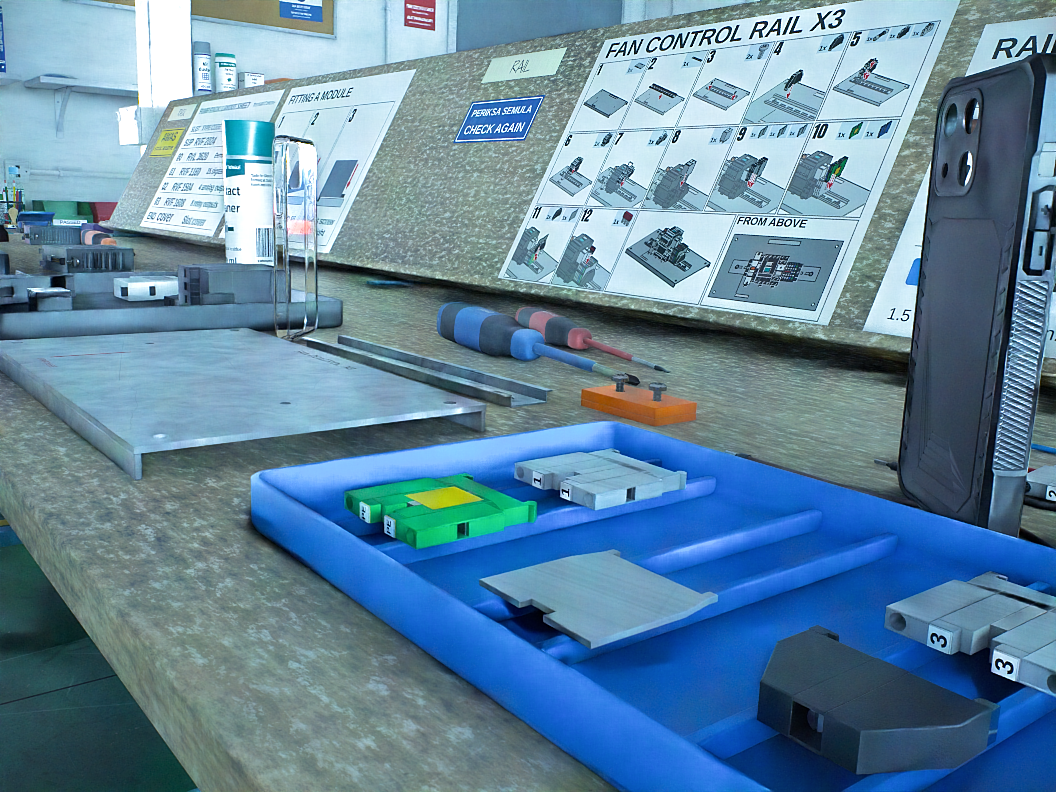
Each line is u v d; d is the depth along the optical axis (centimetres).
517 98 116.8
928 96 74.6
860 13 82.9
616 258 92.6
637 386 62.7
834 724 18.9
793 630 26.6
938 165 37.9
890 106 76.7
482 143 118.5
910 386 40.0
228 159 124.5
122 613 26.9
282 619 26.8
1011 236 31.7
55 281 91.3
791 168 81.4
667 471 37.0
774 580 28.7
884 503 32.9
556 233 100.8
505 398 55.2
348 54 467.3
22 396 53.3
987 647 24.4
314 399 48.6
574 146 104.6
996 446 32.6
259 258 126.8
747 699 22.8
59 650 194.7
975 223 34.4
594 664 24.2
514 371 66.5
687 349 79.6
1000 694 23.5
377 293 115.1
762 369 71.1
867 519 33.5
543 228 102.7
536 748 21.0
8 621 206.7
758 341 85.9
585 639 23.6
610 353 73.3
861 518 33.7
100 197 410.8
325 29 456.8
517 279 102.4
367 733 21.3
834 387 65.0
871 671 20.8
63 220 378.9
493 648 22.3
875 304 70.5
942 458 36.4
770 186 82.3
